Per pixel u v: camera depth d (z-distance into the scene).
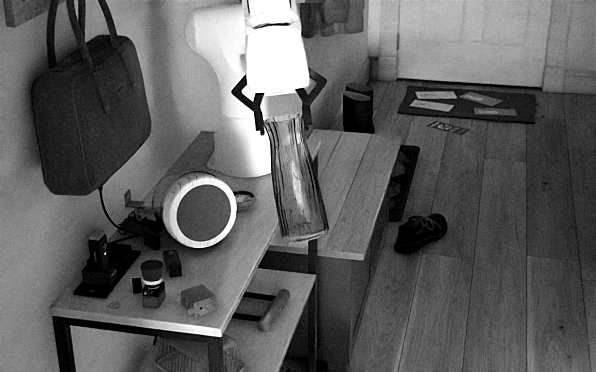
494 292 3.333
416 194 4.074
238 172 2.126
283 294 2.325
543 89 5.303
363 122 4.157
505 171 4.297
